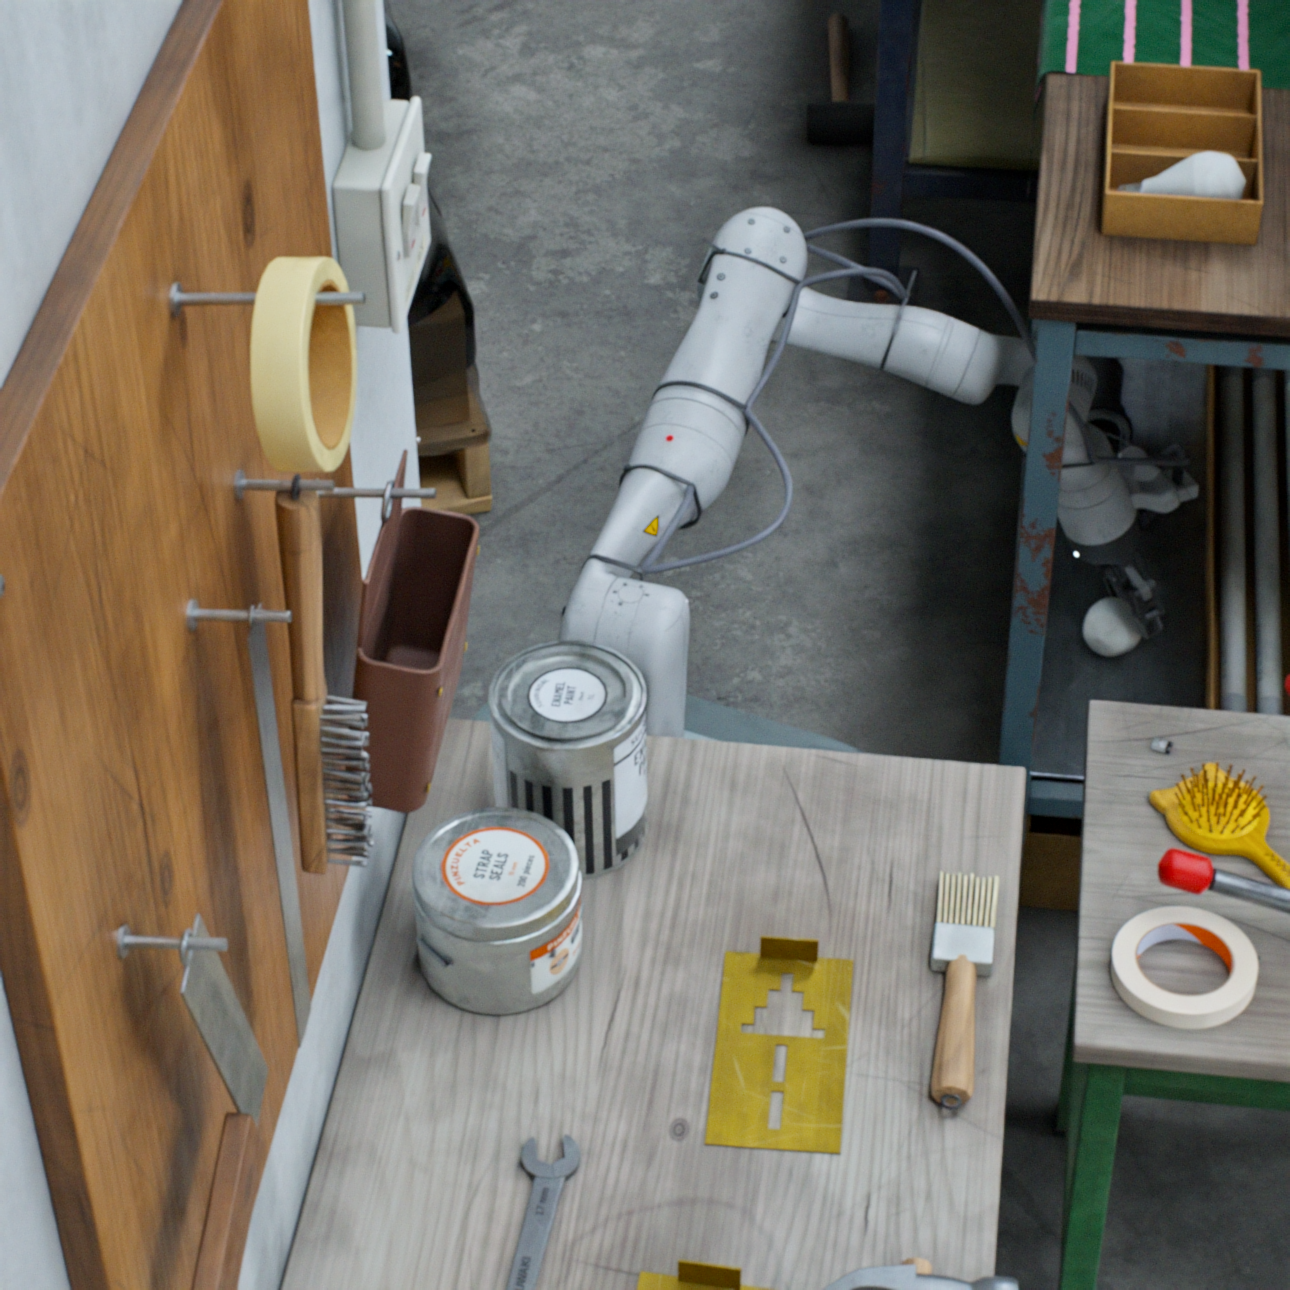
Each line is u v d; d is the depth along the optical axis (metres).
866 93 4.511
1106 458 3.006
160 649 1.476
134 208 1.371
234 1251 1.565
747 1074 2.079
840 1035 2.103
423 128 4.459
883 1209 1.997
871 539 3.778
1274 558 3.304
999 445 3.908
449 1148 2.038
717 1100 2.063
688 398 2.851
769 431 3.935
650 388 4.004
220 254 1.527
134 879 1.463
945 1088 2.048
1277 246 2.739
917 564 3.742
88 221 1.356
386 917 2.190
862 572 3.733
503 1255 1.974
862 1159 2.027
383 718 1.797
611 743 2.138
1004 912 2.186
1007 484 3.851
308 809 1.735
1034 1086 3.147
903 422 3.945
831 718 3.547
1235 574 3.284
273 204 1.628
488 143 4.428
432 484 3.833
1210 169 2.722
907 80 3.917
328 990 2.042
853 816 2.257
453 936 2.075
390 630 1.930
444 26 4.663
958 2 4.298
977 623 3.663
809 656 3.624
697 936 2.173
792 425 3.944
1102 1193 2.614
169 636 1.490
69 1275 1.476
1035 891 3.312
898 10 3.852
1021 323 2.918
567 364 4.044
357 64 1.838
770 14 4.675
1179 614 3.281
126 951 1.452
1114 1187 3.052
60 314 1.306
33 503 1.262
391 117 1.903
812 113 4.379
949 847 2.233
